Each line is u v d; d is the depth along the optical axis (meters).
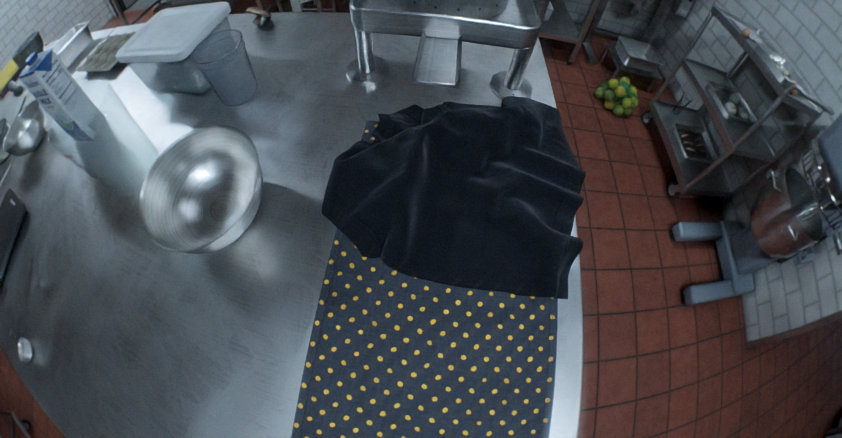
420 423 0.203
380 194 0.311
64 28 1.896
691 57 1.610
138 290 0.248
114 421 0.136
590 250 1.158
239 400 0.199
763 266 0.827
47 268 0.224
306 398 0.211
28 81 0.234
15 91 0.472
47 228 0.262
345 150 0.385
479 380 0.228
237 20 0.592
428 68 0.267
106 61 0.490
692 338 0.851
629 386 0.781
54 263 0.233
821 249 0.485
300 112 0.423
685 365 0.781
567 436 0.185
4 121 0.327
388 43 0.527
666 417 0.652
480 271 0.294
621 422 0.690
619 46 1.773
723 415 0.554
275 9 2.312
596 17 1.868
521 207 0.319
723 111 0.992
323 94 0.446
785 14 0.738
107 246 0.272
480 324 0.262
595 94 1.717
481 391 0.222
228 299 0.262
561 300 0.275
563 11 1.983
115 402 0.153
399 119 0.406
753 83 1.048
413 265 0.296
